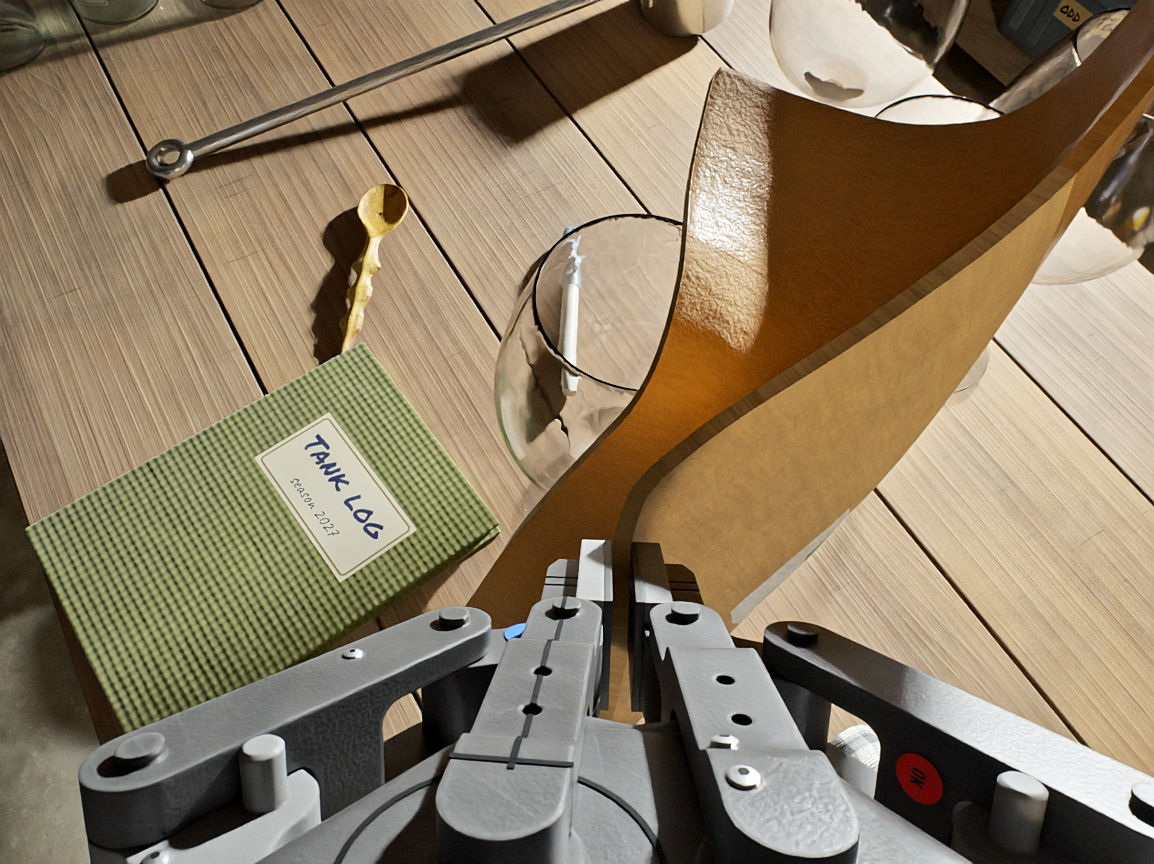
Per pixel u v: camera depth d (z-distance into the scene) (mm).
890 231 269
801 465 188
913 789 97
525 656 98
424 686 118
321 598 396
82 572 395
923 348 171
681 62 615
